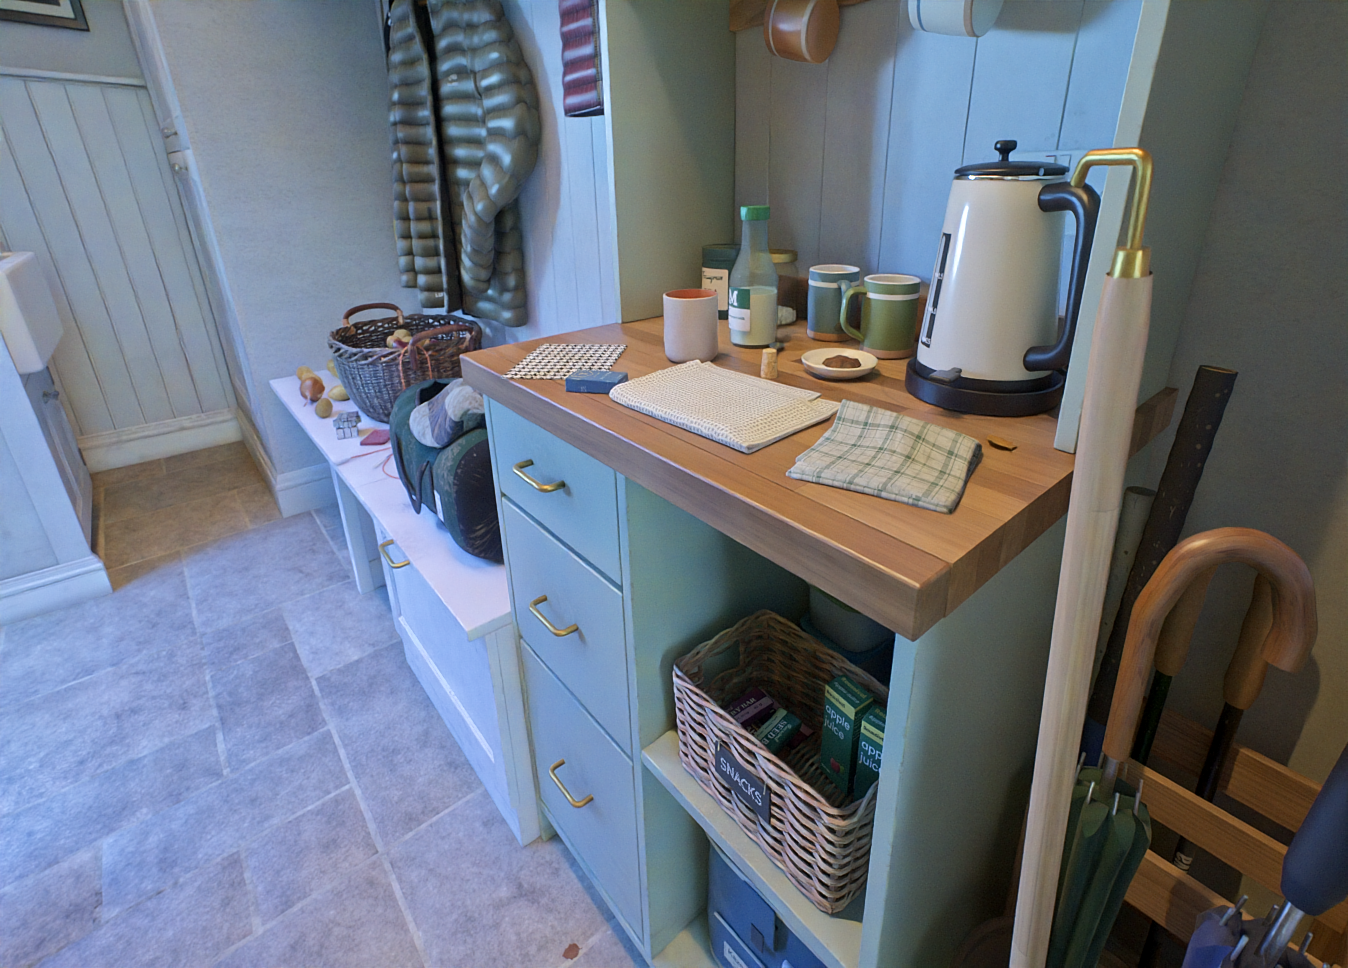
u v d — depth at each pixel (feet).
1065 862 1.962
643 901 3.322
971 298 2.311
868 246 3.481
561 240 5.918
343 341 7.165
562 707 3.575
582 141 5.298
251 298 7.941
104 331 9.859
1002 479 1.885
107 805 4.814
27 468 6.594
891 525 1.658
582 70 4.600
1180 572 1.643
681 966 3.403
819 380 2.770
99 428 10.092
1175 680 2.847
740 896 3.038
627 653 2.801
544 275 6.316
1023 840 2.499
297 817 4.669
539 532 3.248
